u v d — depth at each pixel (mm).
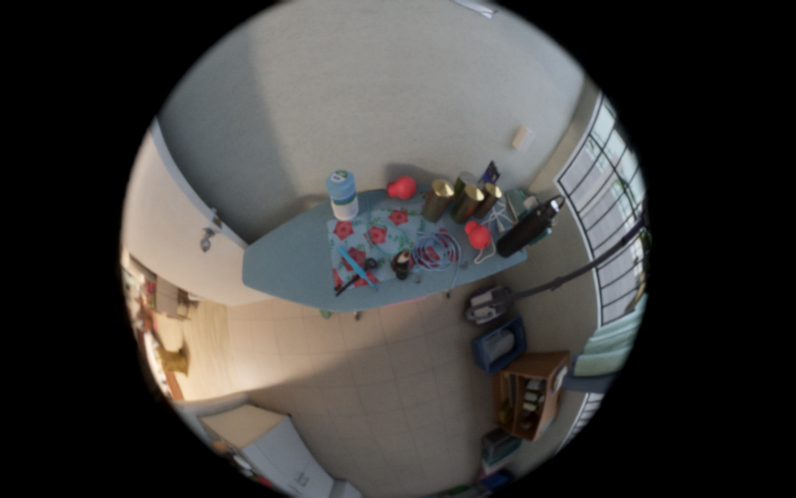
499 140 480
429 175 642
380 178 611
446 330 1187
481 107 349
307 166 472
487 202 487
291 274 456
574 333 425
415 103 349
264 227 667
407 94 319
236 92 138
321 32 93
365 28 110
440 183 429
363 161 520
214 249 423
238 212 517
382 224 535
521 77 177
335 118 351
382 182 633
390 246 506
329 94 279
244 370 860
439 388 979
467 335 1167
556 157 491
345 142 435
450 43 147
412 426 809
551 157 531
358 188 633
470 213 495
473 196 434
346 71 228
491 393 906
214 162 275
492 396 888
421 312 1244
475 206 462
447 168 618
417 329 1189
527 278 964
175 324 697
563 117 240
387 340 1148
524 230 377
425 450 642
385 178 616
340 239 507
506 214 595
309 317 1177
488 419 756
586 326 330
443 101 342
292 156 417
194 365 578
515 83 215
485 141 490
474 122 411
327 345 1101
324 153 449
